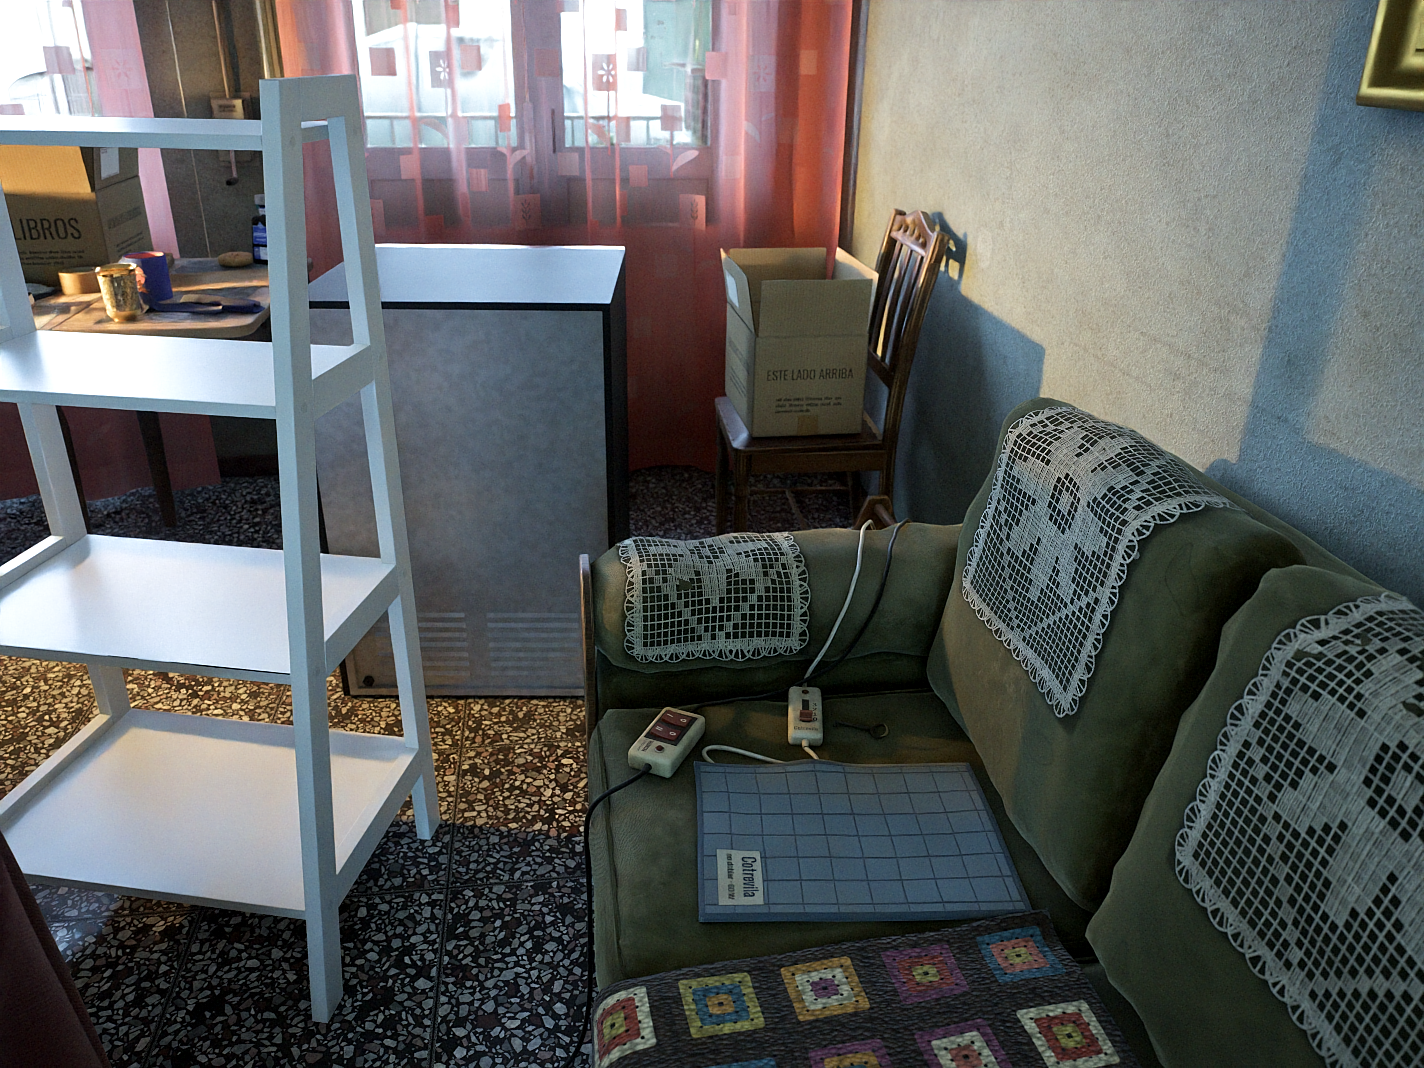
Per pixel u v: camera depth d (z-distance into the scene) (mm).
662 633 1529
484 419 2068
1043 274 2026
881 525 2302
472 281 2133
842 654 1616
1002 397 2240
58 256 2559
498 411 2062
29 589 1632
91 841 1639
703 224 3177
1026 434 1359
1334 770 823
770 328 2420
